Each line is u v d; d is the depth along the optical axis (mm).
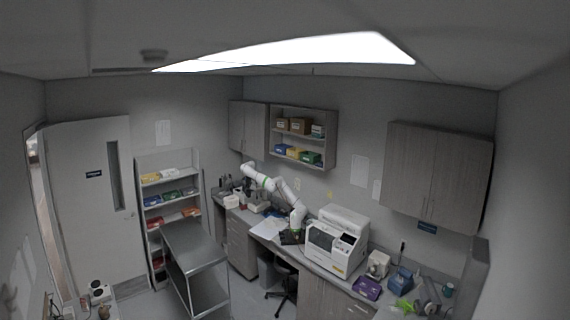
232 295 3043
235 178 3979
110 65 1325
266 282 3157
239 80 3757
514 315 405
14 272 663
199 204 3326
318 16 491
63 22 370
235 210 3266
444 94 1777
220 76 3489
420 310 1586
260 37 752
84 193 2174
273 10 467
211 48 968
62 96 1949
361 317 1907
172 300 2800
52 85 1846
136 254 2709
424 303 1555
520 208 582
